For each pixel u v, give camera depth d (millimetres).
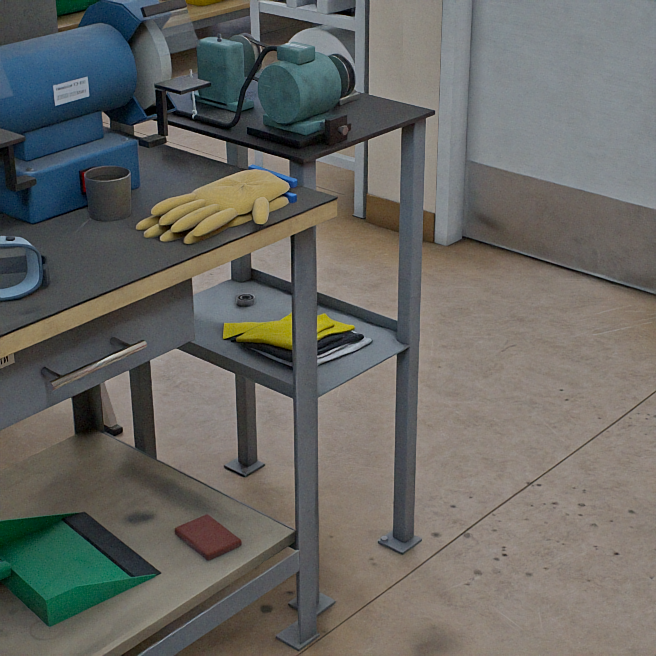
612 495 2686
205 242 1787
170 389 3087
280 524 2245
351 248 3835
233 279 2601
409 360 2360
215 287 2568
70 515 2261
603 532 2571
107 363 1668
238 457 2783
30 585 2015
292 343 2137
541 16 3471
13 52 1805
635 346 3275
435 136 3737
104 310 1654
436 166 3771
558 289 3577
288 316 2438
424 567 2473
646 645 2273
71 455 2444
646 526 2588
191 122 2128
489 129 3703
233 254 1805
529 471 2767
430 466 2786
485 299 3522
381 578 2443
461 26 3589
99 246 1775
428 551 2517
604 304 3492
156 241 1790
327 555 2507
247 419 2725
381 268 3706
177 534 2209
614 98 3411
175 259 1735
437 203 3814
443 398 3045
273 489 2709
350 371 2259
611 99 3417
